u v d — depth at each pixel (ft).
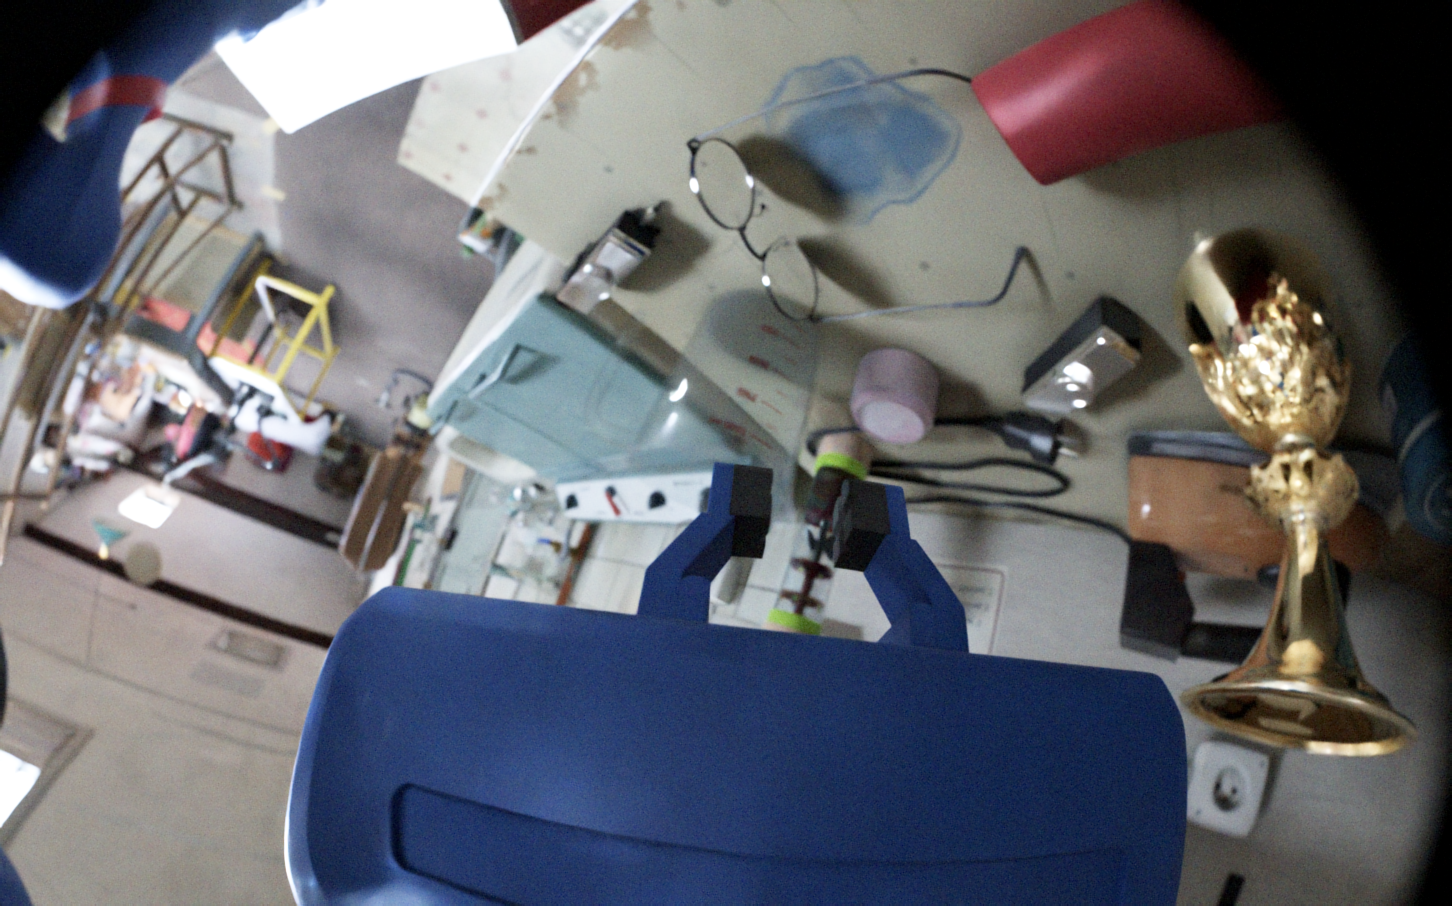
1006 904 0.193
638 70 0.417
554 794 0.231
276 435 15.052
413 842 0.228
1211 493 0.539
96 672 4.275
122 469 10.047
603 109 0.509
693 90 0.444
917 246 0.618
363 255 4.595
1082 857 0.196
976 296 0.659
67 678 3.485
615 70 0.421
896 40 0.256
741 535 0.355
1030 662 0.247
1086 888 0.187
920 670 0.247
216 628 9.665
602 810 0.227
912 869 0.210
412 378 9.173
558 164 0.660
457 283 5.155
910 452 1.337
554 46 1.645
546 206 0.792
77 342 1.808
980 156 0.380
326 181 3.021
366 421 14.315
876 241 0.650
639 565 2.968
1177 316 0.381
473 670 0.261
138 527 9.569
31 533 5.059
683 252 0.863
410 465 11.171
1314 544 0.195
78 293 0.318
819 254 0.742
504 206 0.805
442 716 0.251
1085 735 0.219
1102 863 0.191
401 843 0.228
